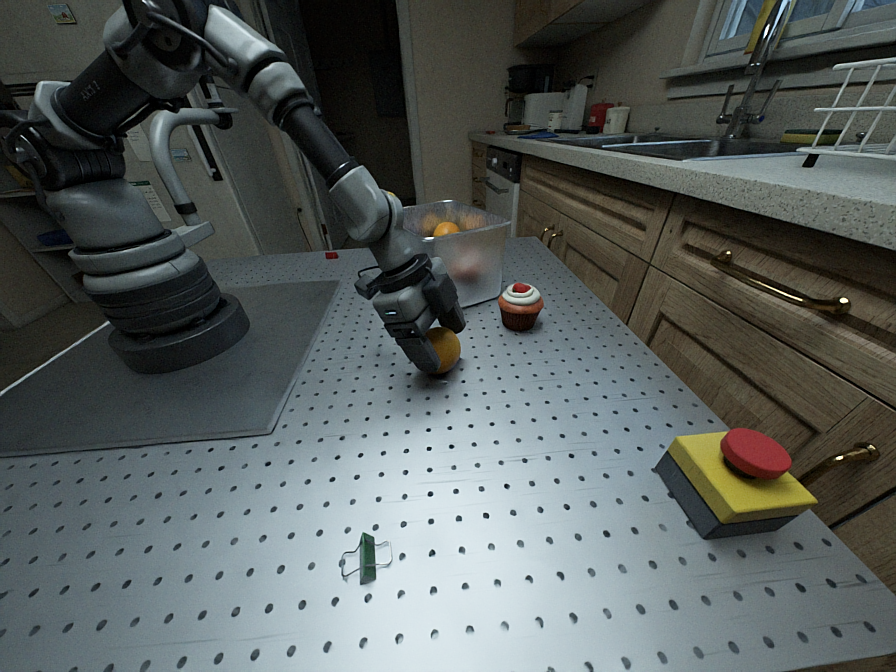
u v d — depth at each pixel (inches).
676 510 10.68
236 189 65.01
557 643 8.11
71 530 10.96
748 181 16.05
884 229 11.45
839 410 14.06
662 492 11.21
